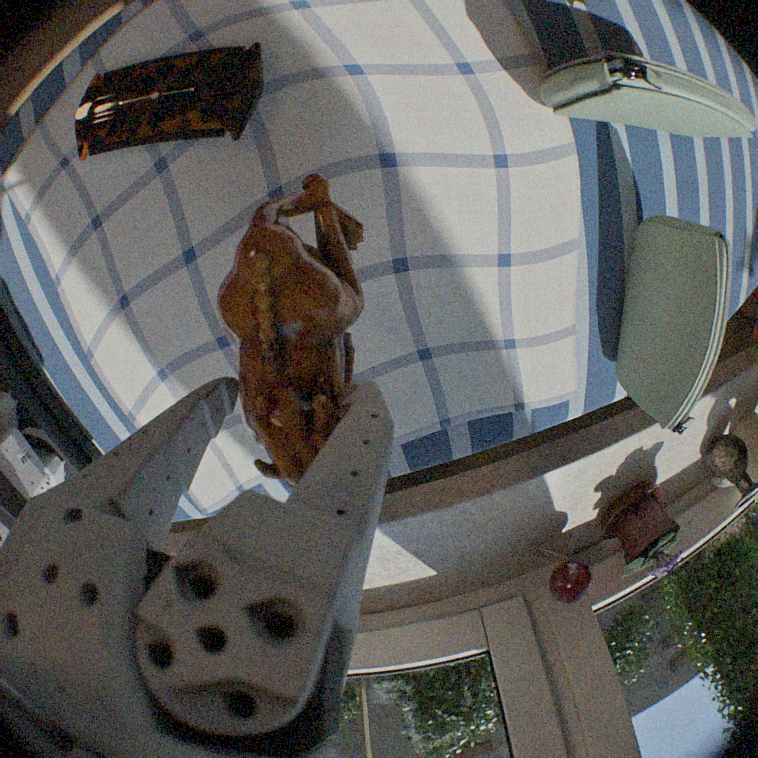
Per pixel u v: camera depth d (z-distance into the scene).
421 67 0.096
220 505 0.234
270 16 0.074
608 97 0.063
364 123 0.111
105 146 0.091
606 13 0.061
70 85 0.064
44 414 0.152
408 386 0.186
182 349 0.162
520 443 0.454
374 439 0.071
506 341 0.175
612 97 0.062
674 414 0.131
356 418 0.078
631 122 0.084
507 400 0.198
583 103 0.075
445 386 0.188
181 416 0.074
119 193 0.110
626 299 0.157
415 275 0.153
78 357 0.155
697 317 0.104
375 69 0.096
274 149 0.114
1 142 0.062
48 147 0.080
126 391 0.172
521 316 0.167
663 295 0.123
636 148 0.111
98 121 0.080
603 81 0.057
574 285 0.158
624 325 0.164
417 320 0.165
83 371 0.161
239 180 0.120
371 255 0.146
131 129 0.088
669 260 0.111
